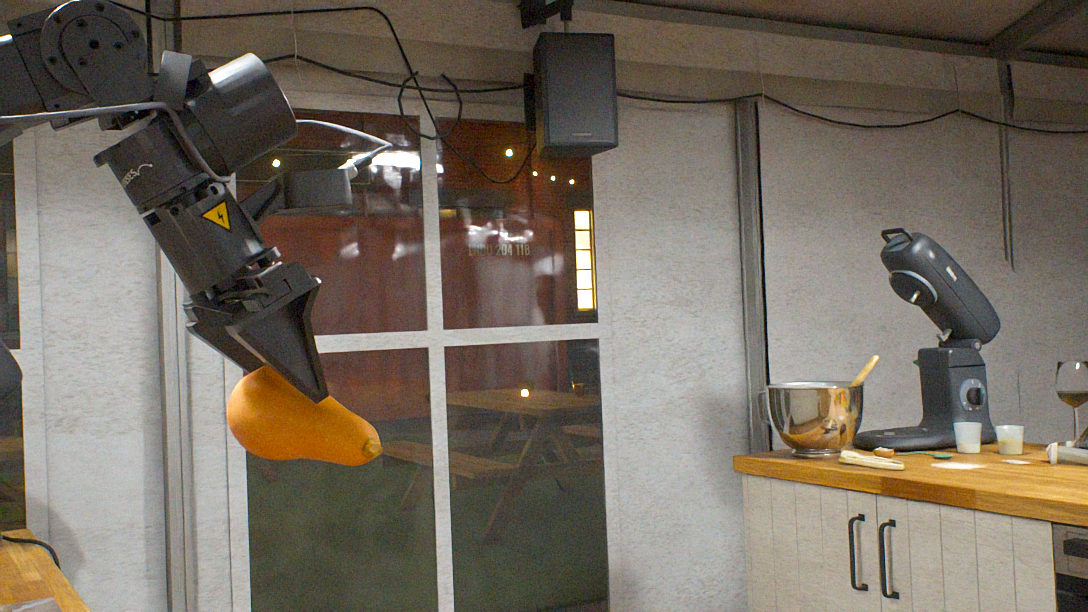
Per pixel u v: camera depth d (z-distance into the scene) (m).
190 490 2.731
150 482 2.686
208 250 0.718
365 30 2.905
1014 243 4.185
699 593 3.483
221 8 2.725
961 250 4.030
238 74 0.725
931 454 2.501
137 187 0.709
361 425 0.724
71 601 1.486
